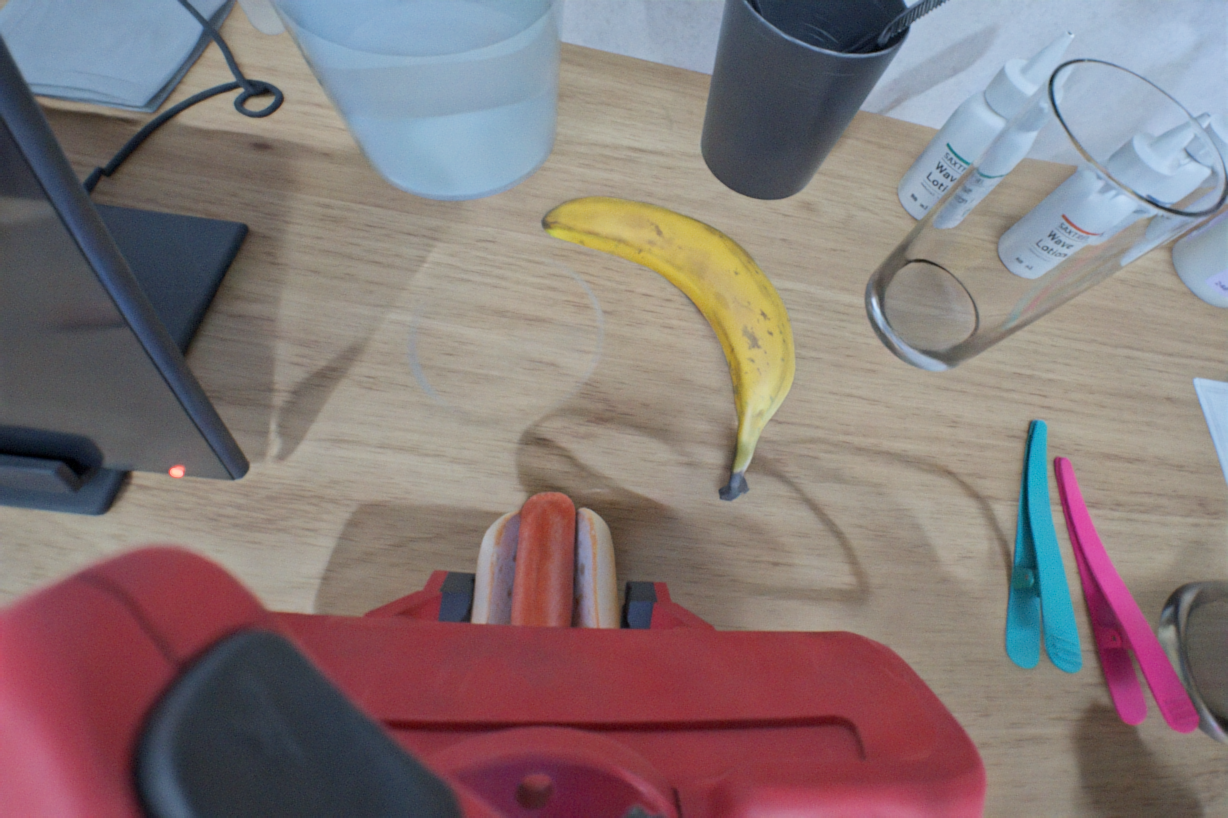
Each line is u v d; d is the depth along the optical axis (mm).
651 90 343
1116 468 283
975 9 307
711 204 309
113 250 123
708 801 95
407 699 111
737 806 89
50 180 107
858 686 140
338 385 221
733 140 284
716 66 271
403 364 231
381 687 113
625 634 148
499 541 180
